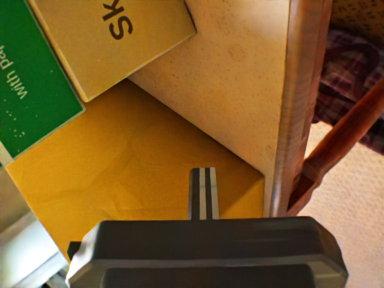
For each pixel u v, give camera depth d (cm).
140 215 26.5
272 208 29.9
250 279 13.0
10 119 18.0
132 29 20.3
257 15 17.9
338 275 13.9
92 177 29.4
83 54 19.1
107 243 14.4
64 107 19.6
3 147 18.1
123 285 13.0
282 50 18.2
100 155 30.8
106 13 19.2
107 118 33.7
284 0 16.0
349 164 127.3
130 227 15.2
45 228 26.7
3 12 16.3
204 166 28.6
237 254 13.7
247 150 27.2
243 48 20.4
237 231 14.8
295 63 18.4
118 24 19.8
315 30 17.5
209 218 17.1
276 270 13.3
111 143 31.6
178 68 27.8
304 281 12.7
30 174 30.5
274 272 13.2
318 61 28.5
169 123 32.2
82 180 29.3
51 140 32.9
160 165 29.3
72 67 18.9
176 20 21.8
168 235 14.7
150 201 27.2
